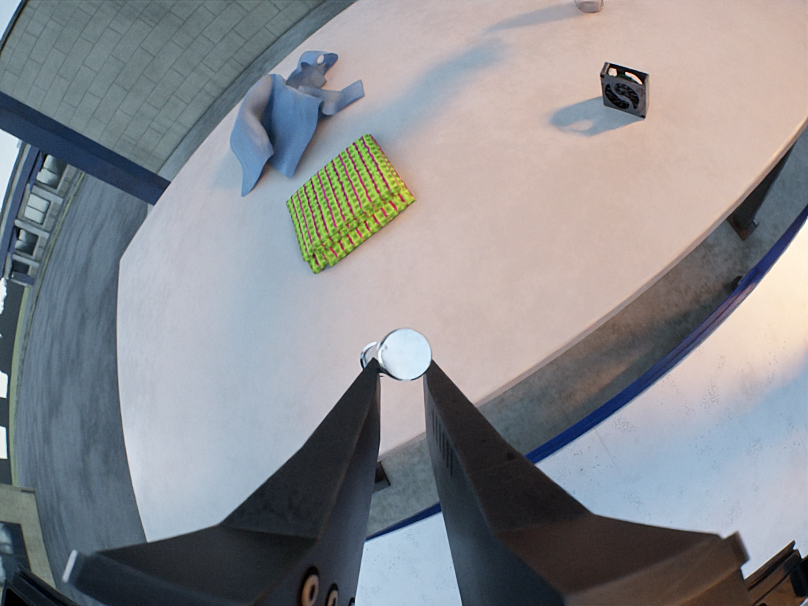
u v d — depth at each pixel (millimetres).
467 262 317
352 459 62
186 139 2920
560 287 271
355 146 398
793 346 169
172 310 565
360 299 364
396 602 284
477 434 65
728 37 208
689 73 237
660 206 240
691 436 209
